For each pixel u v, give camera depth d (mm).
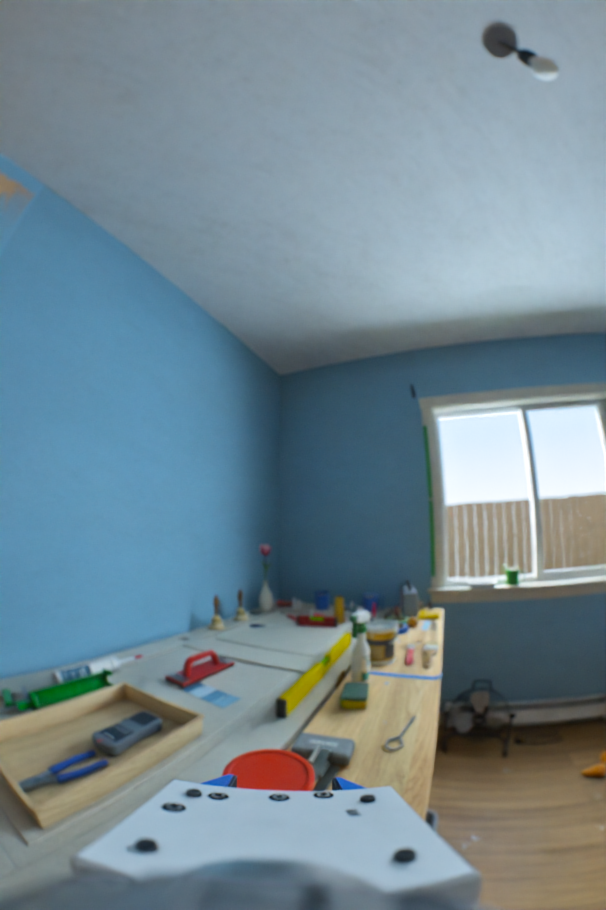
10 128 397
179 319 1412
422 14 264
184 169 771
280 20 311
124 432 1126
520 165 674
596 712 1179
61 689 584
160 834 54
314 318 1723
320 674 865
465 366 1872
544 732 1260
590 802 659
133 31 266
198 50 370
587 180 628
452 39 318
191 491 1465
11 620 658
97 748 422
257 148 726
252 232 1103
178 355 1411
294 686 731
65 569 856
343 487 2088
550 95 388
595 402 1552
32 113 387
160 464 1296
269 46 386
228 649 1120
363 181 862
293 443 2280
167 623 1235
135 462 1172
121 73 380
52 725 455
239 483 1835
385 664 955
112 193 798
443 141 660
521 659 1493
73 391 918
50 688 556
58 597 817
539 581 1573
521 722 1360
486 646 1592
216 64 423
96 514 992
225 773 316
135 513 1155
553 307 1397
